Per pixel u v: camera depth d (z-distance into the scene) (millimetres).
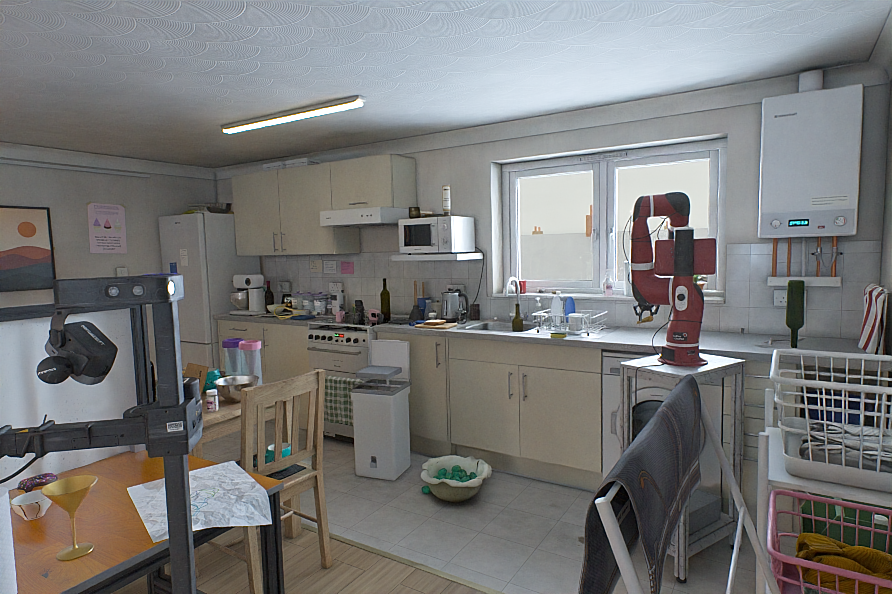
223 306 4902
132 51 2282
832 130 2619
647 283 2570
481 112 3449
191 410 1114
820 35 2319
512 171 4038
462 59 2468
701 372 2306
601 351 3041
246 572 2491
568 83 2882
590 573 543
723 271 3328
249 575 2203
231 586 2392
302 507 3100
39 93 2840
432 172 4167
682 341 2430
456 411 3577
